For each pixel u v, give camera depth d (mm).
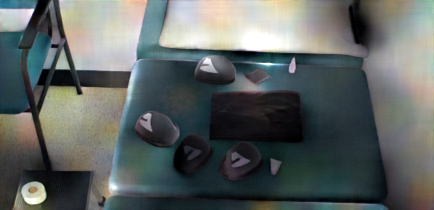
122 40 2607
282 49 1953
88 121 2652
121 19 2523
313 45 1938
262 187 1601
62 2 2466
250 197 1598
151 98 1828
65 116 2672
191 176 1622
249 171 1625
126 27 2554
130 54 2665
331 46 1932
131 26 2549
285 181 1615
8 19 2539
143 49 1994
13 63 2233
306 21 1958
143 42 2020
